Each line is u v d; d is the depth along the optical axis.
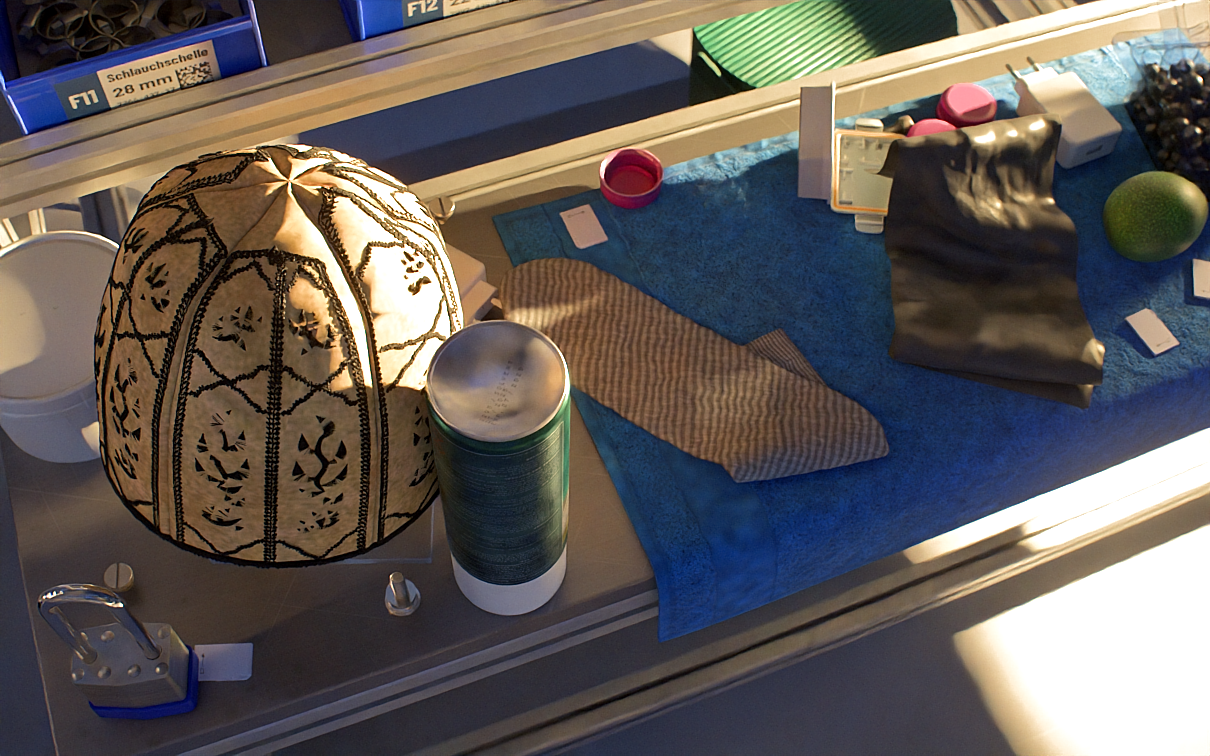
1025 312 0.807
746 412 0.769
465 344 0.586
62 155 0.722
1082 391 0.781
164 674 0.638
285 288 0.558
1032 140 0.821
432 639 0.702
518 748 1.284
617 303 0.815
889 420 0.777
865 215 0.858
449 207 0.845
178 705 0.663
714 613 0.764
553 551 0.667
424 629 0.705
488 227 0.856
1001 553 1.410
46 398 0.689
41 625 0.699
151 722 0.672
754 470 0.741
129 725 0.670
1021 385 0.787
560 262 0.832
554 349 0.582
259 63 0.764
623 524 0.742
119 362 0.584
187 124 0.736
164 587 0.714
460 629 0.705
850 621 1.364
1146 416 0.802
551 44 0.803
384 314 0.578
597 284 0.823
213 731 0.673
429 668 0.711
